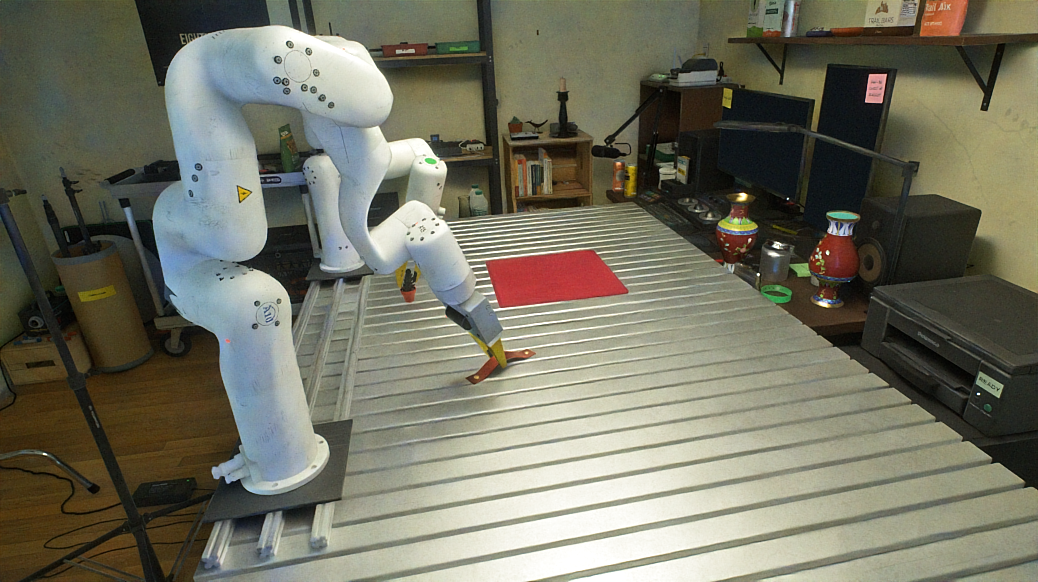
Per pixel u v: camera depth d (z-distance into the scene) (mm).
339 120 696
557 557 703
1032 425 1135
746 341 1163
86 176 3014
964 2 1465
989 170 1580
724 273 1490
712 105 2753
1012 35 1398
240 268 728
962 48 1494
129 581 1609
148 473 2135
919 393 1282
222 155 640
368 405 1014
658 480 816
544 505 781
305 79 633
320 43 648
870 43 1676
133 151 3002
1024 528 713
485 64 3082
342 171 822
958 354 1180
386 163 832
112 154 2992
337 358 1171
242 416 755
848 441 874
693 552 709
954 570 663
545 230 1877
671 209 2344
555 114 3266
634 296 1383
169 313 2933
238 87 639
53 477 2137
